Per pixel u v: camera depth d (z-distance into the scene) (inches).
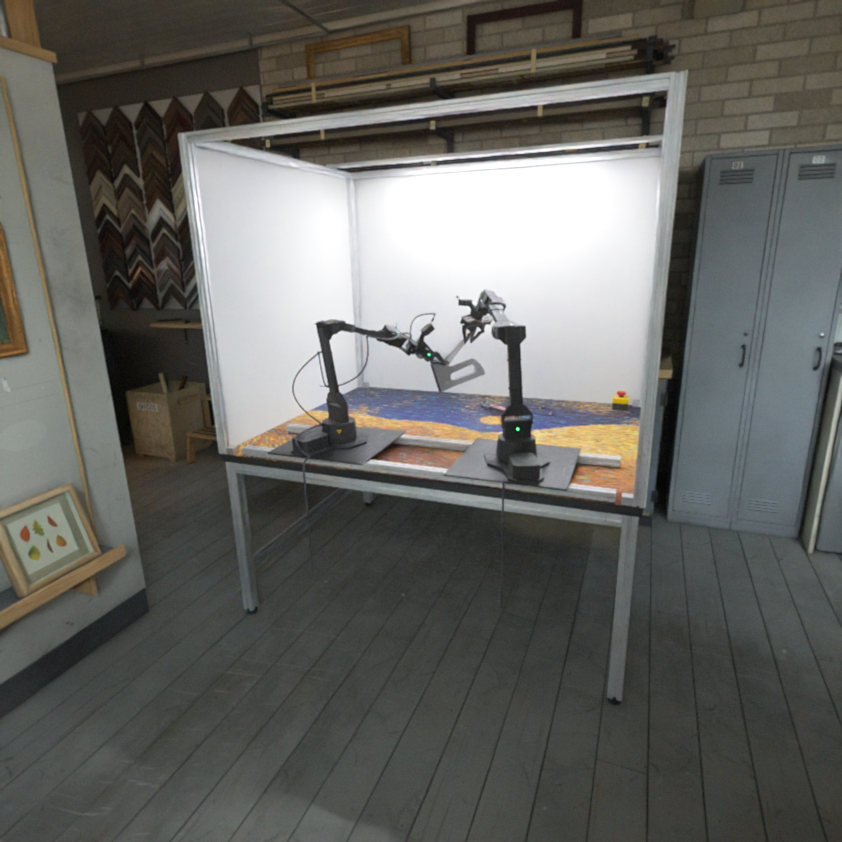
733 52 108.06
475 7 122.31
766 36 105.63
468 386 115.33
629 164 94.39
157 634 87.30
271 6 124.33
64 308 75.50
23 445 70.78
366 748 66.33
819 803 58.53
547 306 105.40
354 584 99.23
